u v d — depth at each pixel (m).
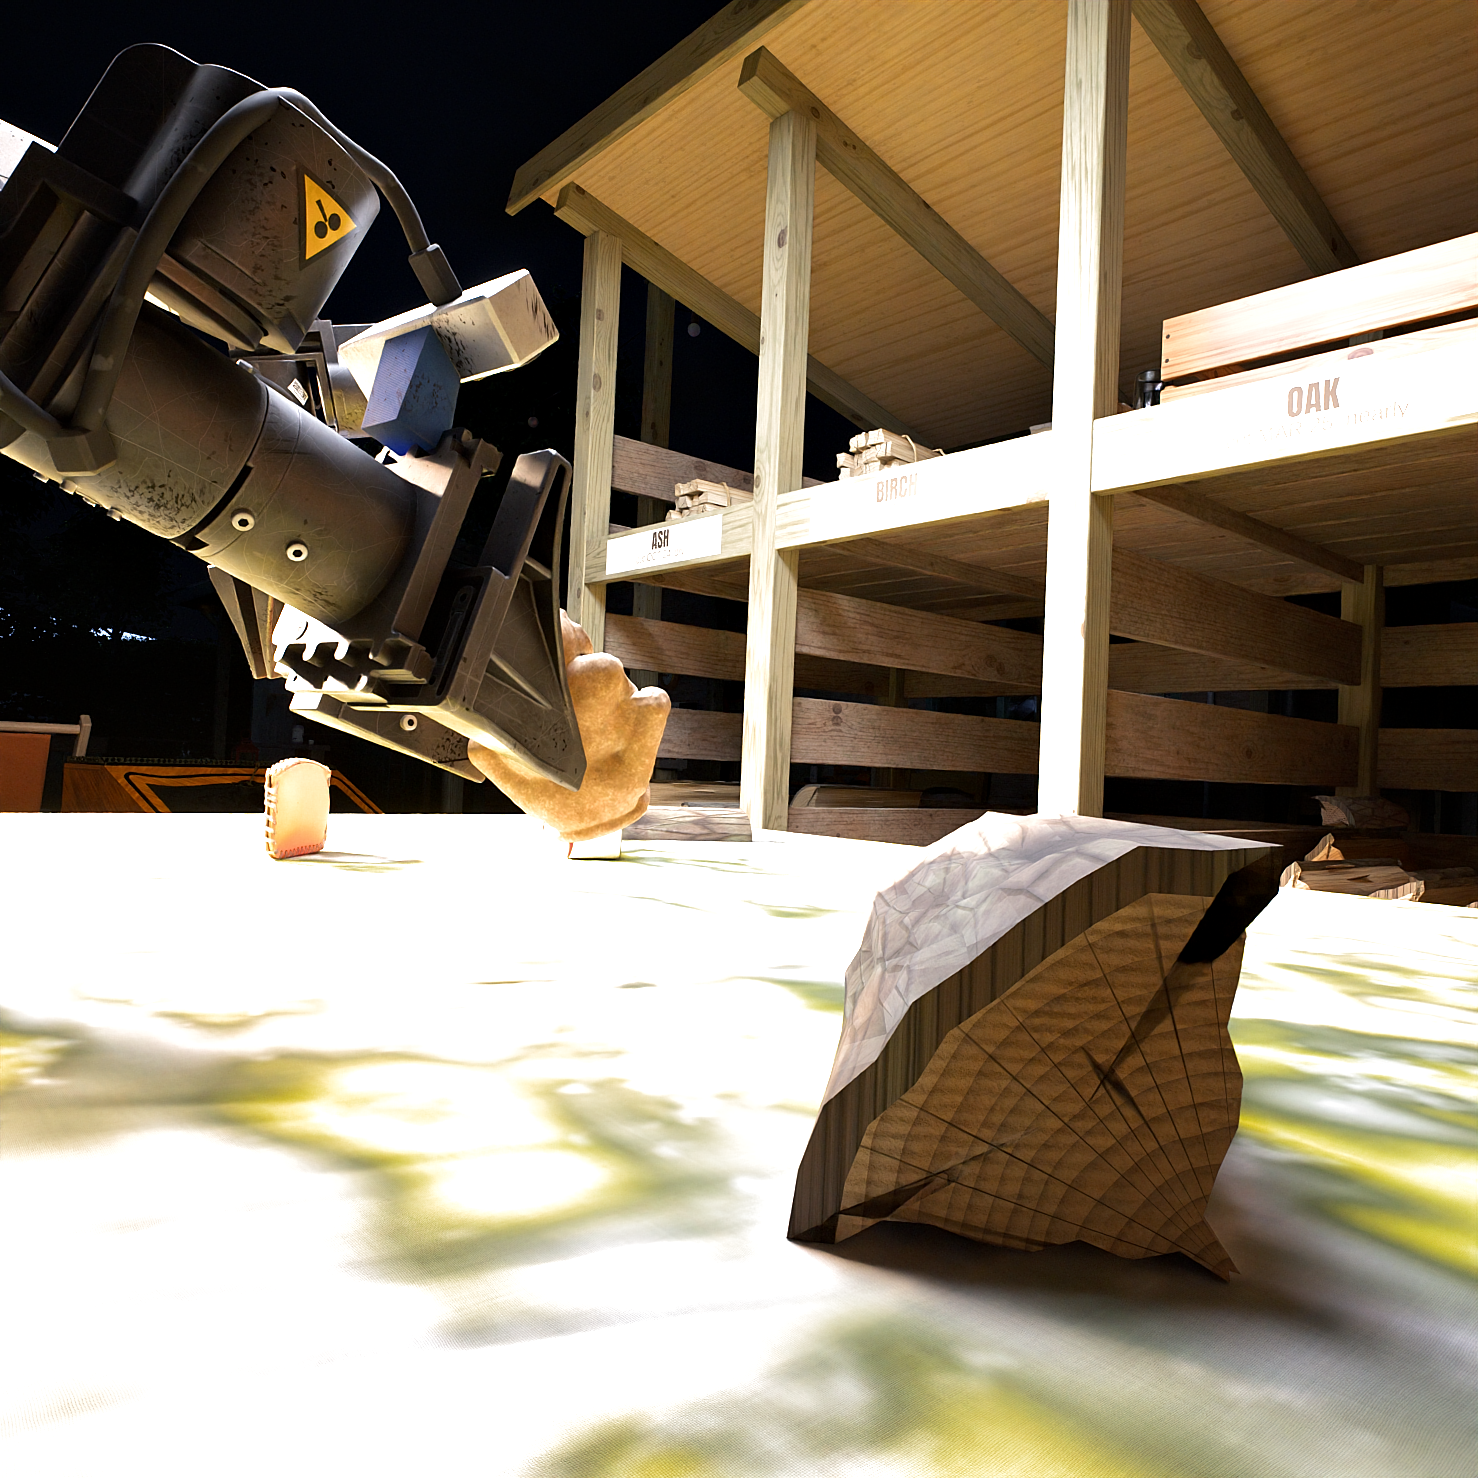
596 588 1.865
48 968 0.355
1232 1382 0.139
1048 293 1.856
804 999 0.358
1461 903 1.057
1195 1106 0.169
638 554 1.728
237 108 0.281
